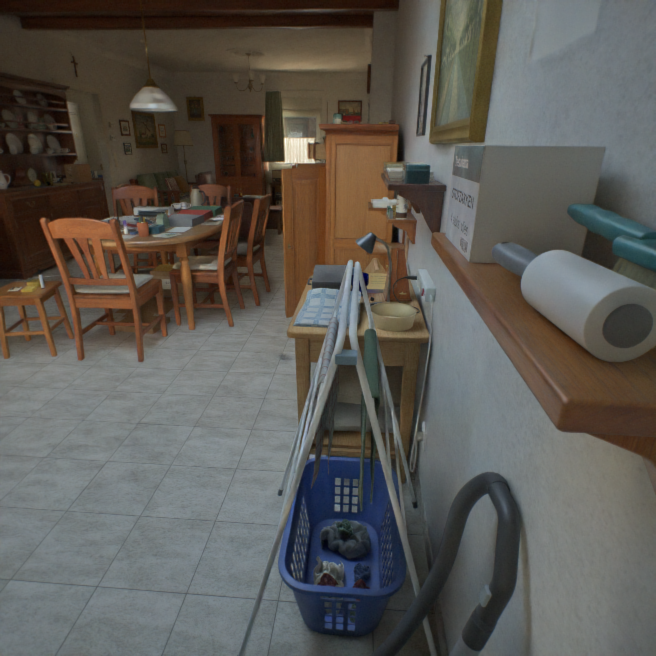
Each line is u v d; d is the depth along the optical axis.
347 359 0.852
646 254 0.328
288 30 5.714
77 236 2.616
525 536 0.718
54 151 5.586
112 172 7.245
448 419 1.340
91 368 2.906
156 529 1.696
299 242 3.244
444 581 0.934
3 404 2.495
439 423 1.479
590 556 0.522
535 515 0.682
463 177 0.578
